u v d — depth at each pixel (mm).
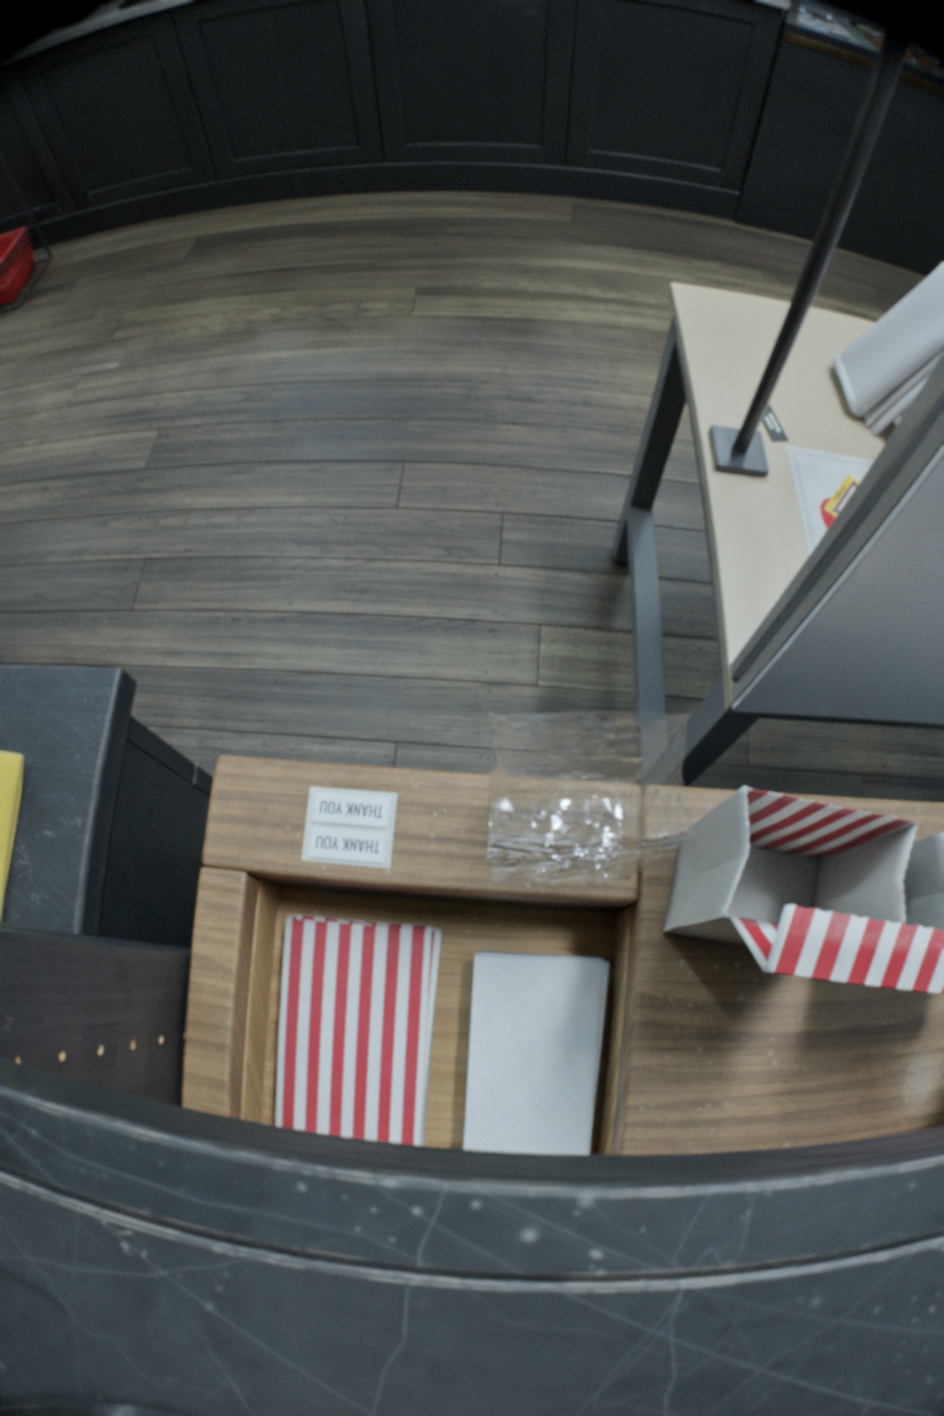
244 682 1450
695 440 817
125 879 504
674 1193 102
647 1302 97
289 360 1684
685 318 811
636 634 1229
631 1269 98
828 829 343
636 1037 392
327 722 1424
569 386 1638
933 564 391
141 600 1507
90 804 443
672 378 959
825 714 664
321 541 1531
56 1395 88
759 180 1656
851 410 773
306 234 1846
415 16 1230
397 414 1620
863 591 436
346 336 1701
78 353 1747
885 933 229
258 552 1528
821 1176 102
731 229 1845
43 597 1521
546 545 1517
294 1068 434
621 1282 99
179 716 1434
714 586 764
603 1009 442
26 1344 91
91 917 439
